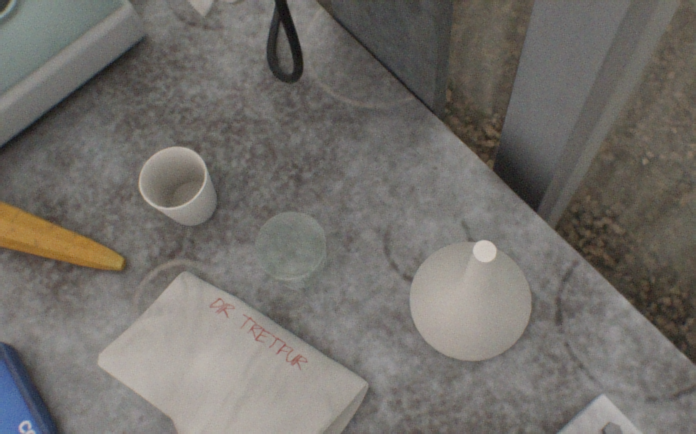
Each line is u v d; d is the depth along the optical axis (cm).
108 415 45.5
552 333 45.4
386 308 46.8
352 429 44.1
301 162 51.1
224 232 49.5
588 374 44.3
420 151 50.7
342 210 49.5
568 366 44.6
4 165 52.8
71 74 52.0
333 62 54.0
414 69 49.6
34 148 53.1
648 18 34.1
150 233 49.9
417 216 49.0
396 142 51.1
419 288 45.4
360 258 48.1
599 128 46.3
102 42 52.0
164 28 56.3
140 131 53.0
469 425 43.7
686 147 144.3
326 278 47.8
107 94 54.4
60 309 48.3
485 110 150.7
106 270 49.1
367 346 45.9
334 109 52.5
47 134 53.5
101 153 52.5
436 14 41.4
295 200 50.0
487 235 48.1
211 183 48.0
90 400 45.9
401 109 52.1
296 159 51.2
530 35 38.4
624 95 43.8
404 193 49.6
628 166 143.7
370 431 44.0
